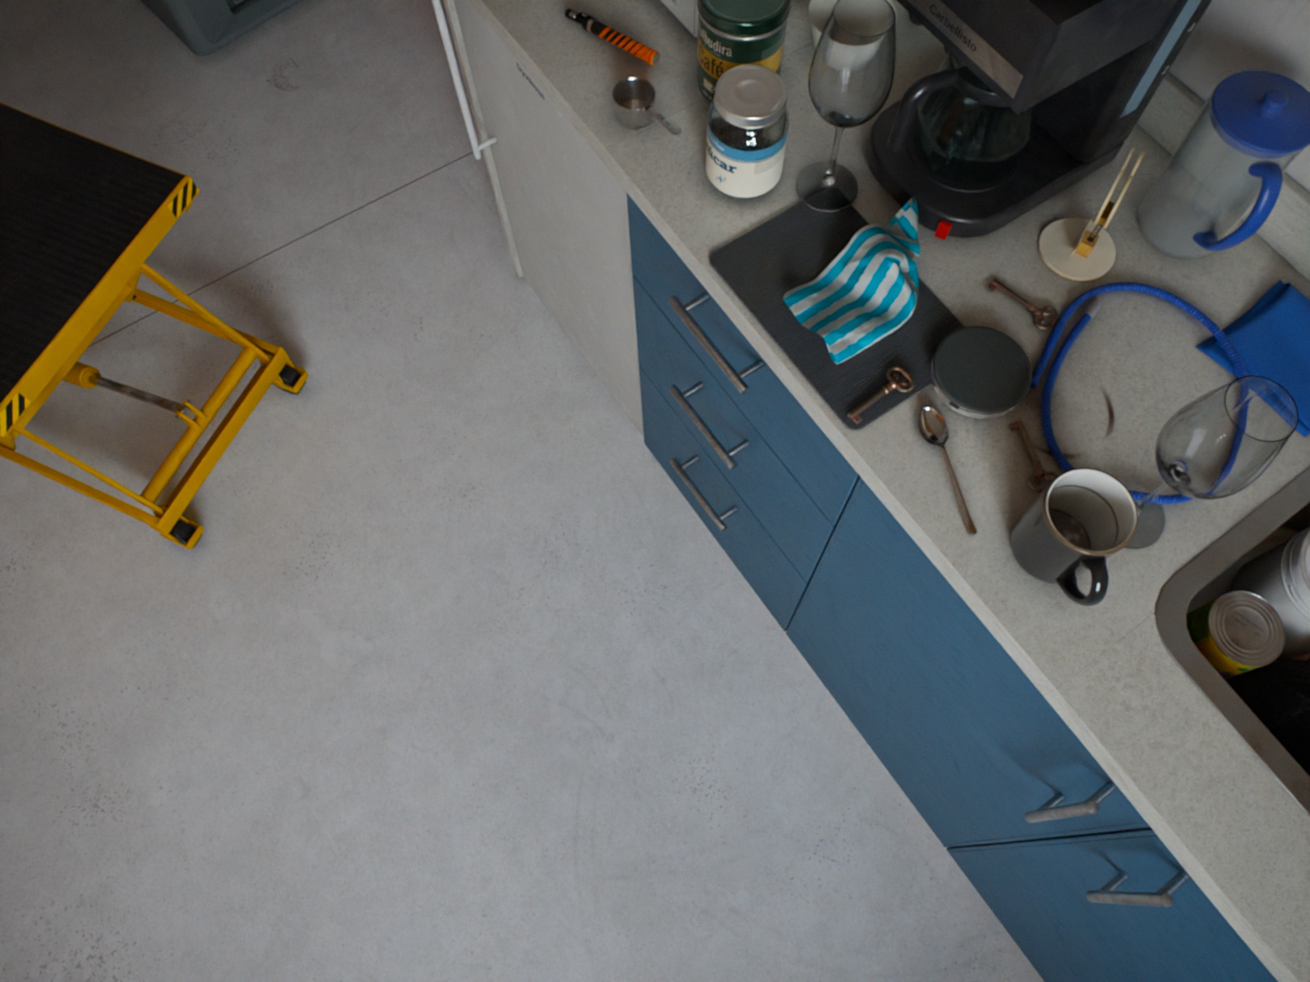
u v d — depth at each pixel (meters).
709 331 1.160
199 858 1.604
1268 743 0.822
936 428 0.934
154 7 2.235
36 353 1.254
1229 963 0.885
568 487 1.879
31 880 1.588
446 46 1.382
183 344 1.990
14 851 1.604
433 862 1.610
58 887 1.583
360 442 1.909
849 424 0.934
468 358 1.989
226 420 1.804
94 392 1.943
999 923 1.588
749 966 1.557
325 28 2.344
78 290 1.292
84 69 2.280
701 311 1.146
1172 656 0.852
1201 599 1.016
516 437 1.920
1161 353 0.975
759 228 1.023
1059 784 1.002
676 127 1.039
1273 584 0.942
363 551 1.821
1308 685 0.895
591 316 1.695
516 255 1.997
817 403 0.946
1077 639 0.858
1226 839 0.793
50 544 1.815
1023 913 1.368
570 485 1.881
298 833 1.624
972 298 0.997
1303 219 0.979
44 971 1.538
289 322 2.014
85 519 1.836
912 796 1.542
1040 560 0.842
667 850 1.623
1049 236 1.023
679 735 1.697
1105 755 0.827
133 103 2.242
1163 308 0.997
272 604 1.778
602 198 1.287
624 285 1.419
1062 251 1.016
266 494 1.863
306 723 1.695
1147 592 0.876
